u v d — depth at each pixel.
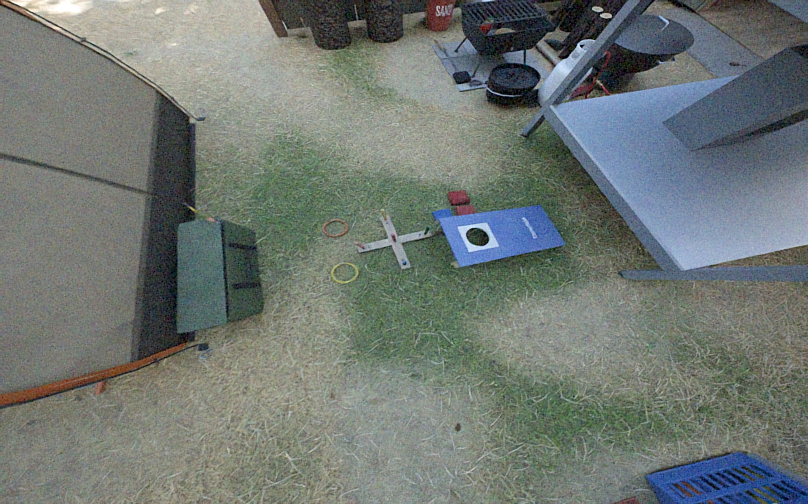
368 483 0.693
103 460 0.721
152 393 0.787
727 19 1.528
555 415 0.735
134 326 0.665
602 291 0.893
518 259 0.949
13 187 0.552
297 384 0.792
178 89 1.356
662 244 0.728
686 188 0.797
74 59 0.769
